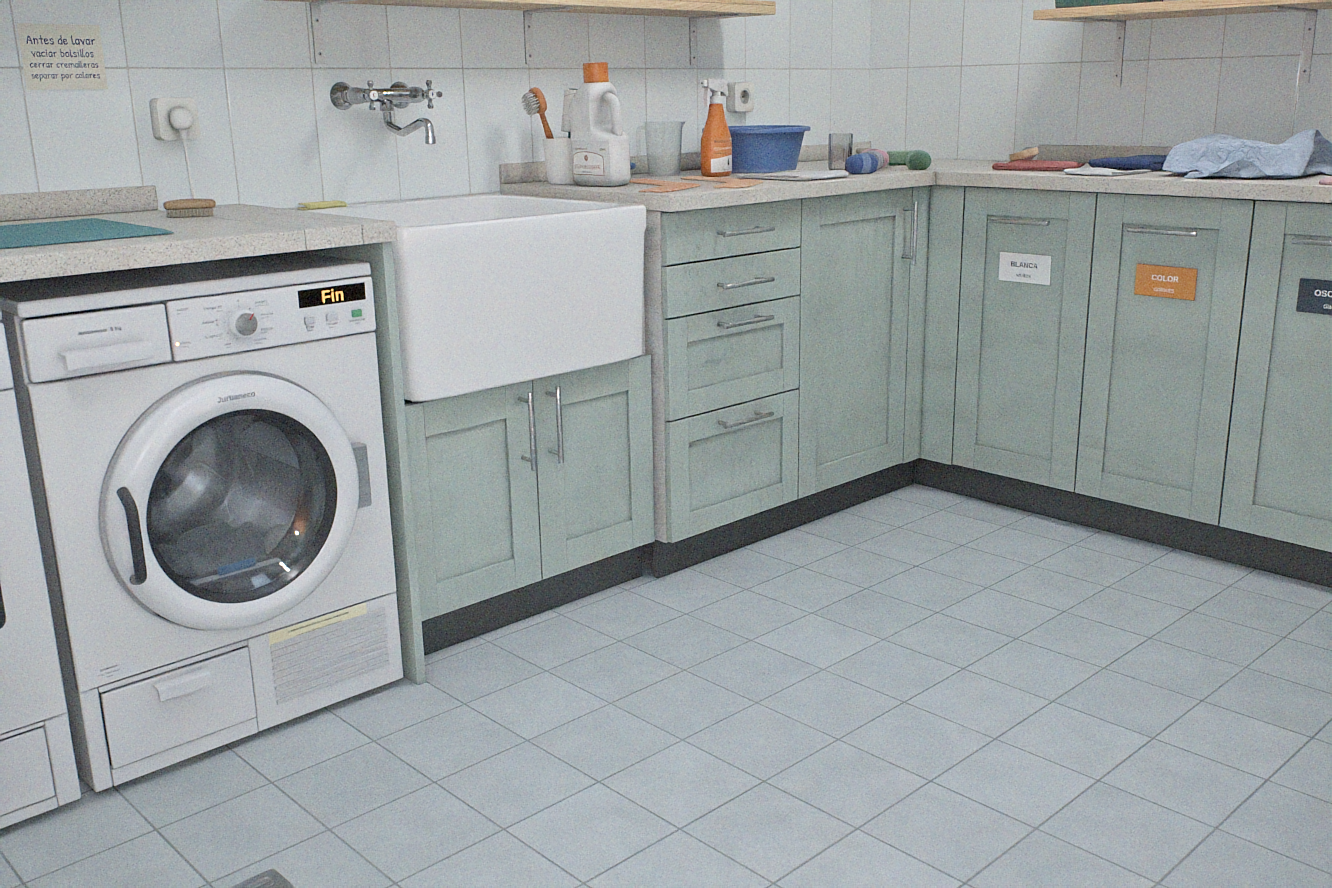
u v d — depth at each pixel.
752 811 2.020
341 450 2.217
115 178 2.482
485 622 2.701
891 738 2.240
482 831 1.978
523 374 2.542
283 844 1.952
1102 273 3.072
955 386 3.460
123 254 1.906
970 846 1.916
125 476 1.966
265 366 2.137
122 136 2.476
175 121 2.482
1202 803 2.020
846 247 3.194
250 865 1.900
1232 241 2.828
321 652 2.321
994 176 3.202
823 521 3.376
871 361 3.361
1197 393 2.967
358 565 2.342
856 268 3.239
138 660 2.078
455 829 1.984
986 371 3.382
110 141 2.462
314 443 2.197
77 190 2.423
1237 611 2.753
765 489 3.138
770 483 3.160
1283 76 3.142
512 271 2.467
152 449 1.981
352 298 2.221
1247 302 2.831
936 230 3.398
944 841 1.930
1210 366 2.922
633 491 2.870
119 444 1.994
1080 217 3.085
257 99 2.653
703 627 2.719
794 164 3.405
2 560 1.899
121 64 2.450
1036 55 3.616
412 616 2.432
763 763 2.164
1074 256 3.117
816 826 1.975
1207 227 2.863
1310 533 2.833
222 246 2.012
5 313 1.896
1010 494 3.454
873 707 2.353
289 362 2.167
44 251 1.853
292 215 2.366
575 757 2.194
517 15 3.067
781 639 2.653
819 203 3.076
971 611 2.778
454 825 1.995
